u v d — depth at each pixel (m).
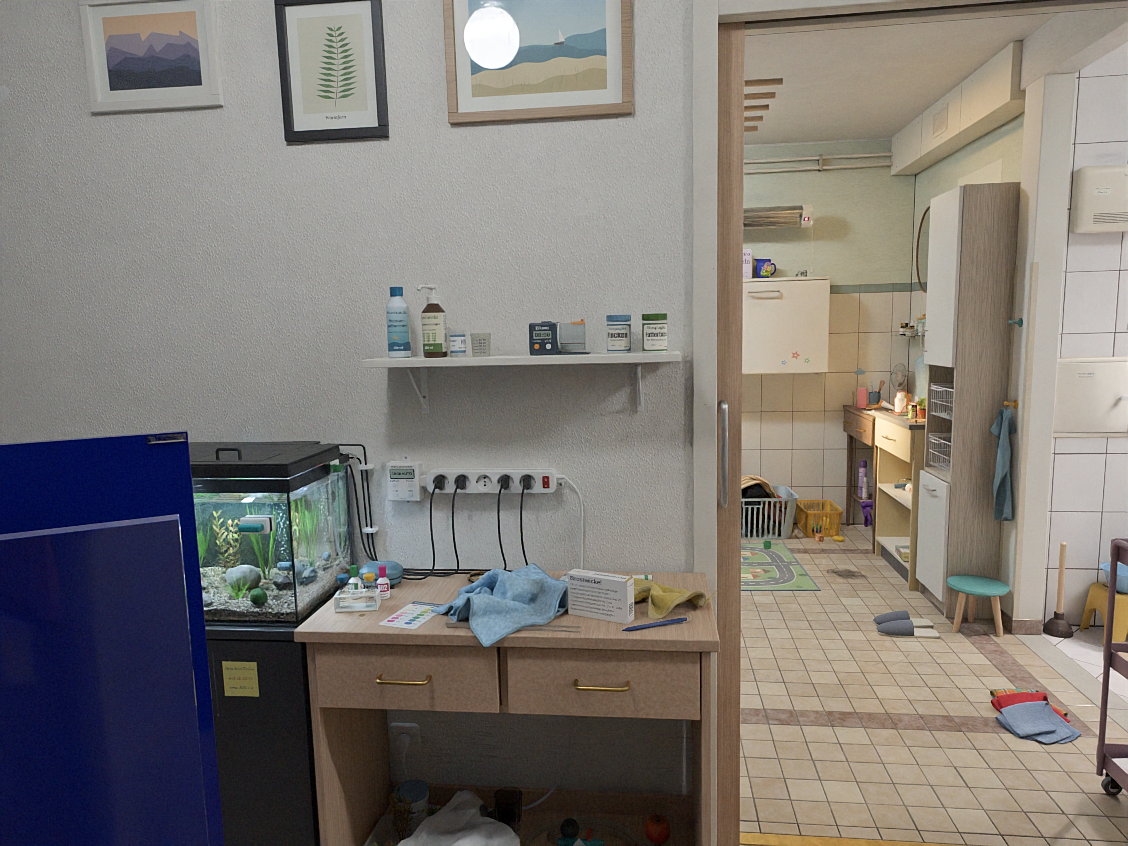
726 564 1.853
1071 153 3.069
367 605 1.634
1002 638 3.206
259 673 1.593
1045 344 3.078
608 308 1.763
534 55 1.700
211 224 1.845
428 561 1.899
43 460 0.965
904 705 2.669
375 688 1.525
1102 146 3.053
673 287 1.739
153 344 1.905
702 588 1.697
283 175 1.809
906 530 4.317
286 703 1.595
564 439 1.817
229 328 1.876
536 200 1.748
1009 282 3.215
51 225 1.893
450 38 1.706
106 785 0.534
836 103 3.942
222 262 1.855
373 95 1.753
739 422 1.803
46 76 1.842
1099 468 3.218
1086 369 3.166
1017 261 3.173
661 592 1.589
